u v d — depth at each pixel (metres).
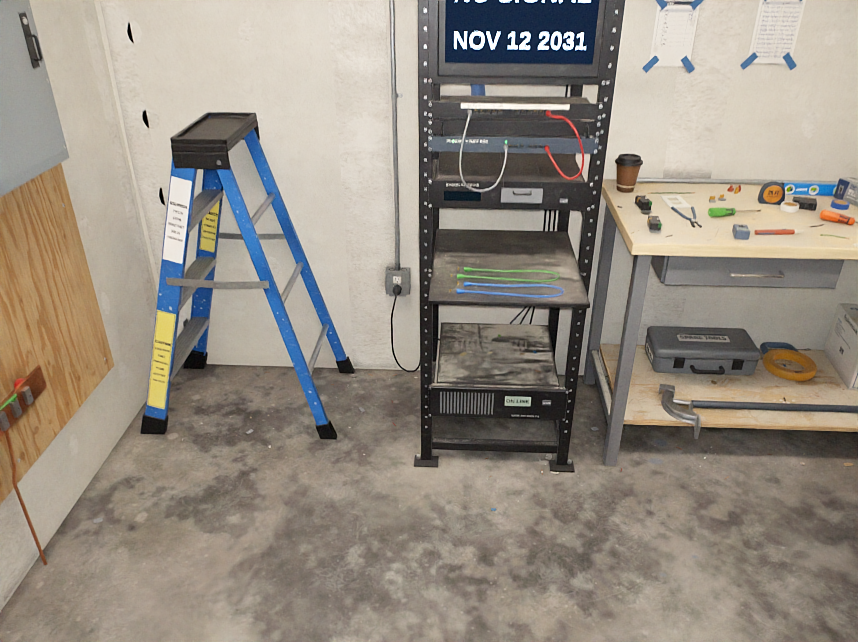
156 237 2.891
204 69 2.550
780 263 2.158
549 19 1.798
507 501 2.428
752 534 2.296
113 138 2.614
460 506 2.407
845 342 2.720
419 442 2.705
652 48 2.428
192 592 2.095
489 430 2.770
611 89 1.921
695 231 2.207
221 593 2.092
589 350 2.960
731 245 2.110
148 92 2.602
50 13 2.201
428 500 2.432
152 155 2.720
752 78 2.467
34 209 2.115
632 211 2.362
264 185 2.660
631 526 2.327
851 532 2.304
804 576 2.148
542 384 2.438
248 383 3.054
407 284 2.875
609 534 2.296
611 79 1.908
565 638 1.960
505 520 2.350
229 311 3.047
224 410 2.884
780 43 2.399
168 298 2.485
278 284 2.969
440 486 2.493
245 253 2.906
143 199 2.812
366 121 2.612
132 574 2.153
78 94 2.372
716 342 2.758
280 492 2.466
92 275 2.492
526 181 2.047
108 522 2.341
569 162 2.215
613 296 2.914
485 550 2.237
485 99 1.984
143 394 2.919
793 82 2.466
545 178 2.074
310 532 2.303
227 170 2.276
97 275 2.526
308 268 2.847
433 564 2.187
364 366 3.151
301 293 2.985
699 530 2.312
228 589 2.104
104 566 2.180
